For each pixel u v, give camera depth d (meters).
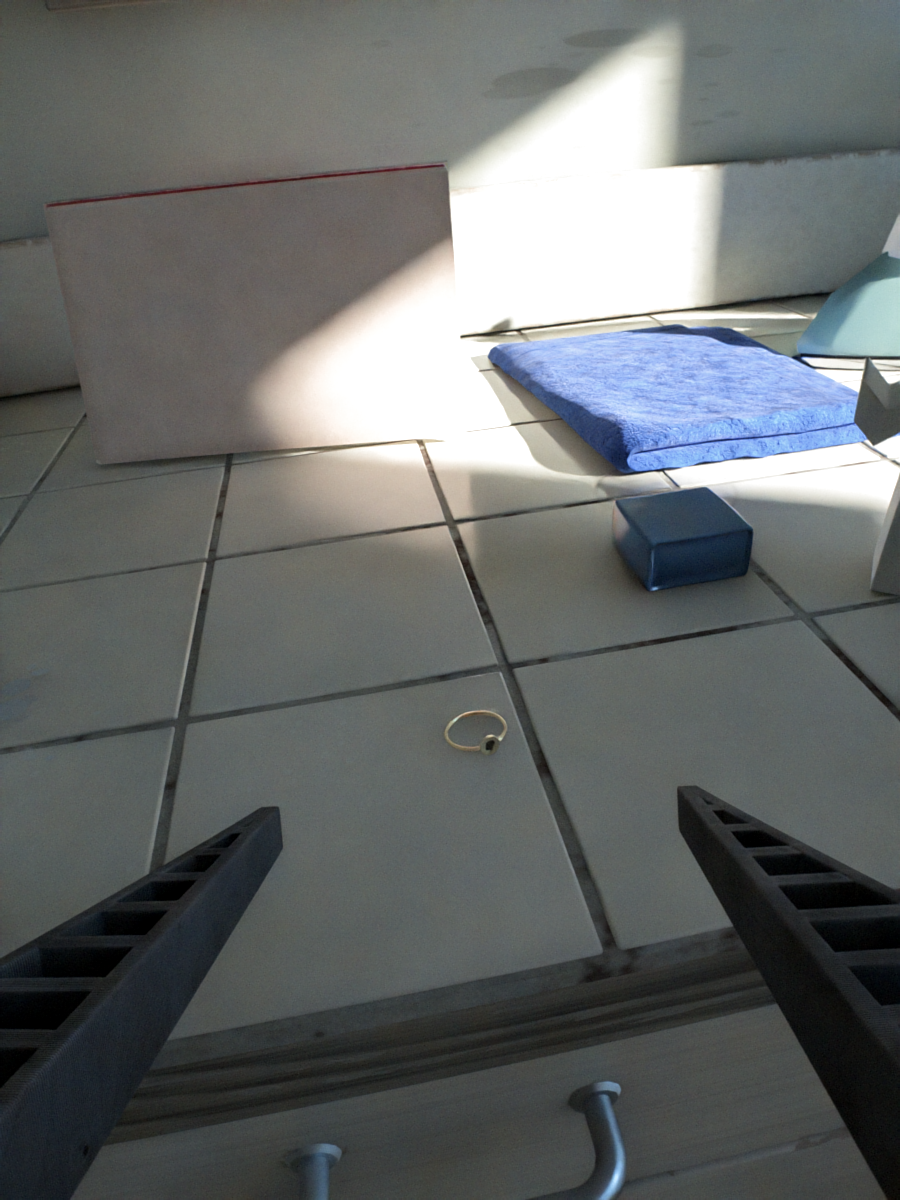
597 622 0.286
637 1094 0.264
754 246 0.622
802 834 0.200
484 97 0.553
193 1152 0.237
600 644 0.275
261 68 0.522
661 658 0.265
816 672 0.252
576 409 0.430
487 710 0.250
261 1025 0.170
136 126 0.528
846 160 0.597
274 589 0.324
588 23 0.539
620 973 0.180
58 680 0.282
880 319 0.478
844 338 0.488
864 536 0.321
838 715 0.235
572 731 0.239
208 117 0.532
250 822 0.161
